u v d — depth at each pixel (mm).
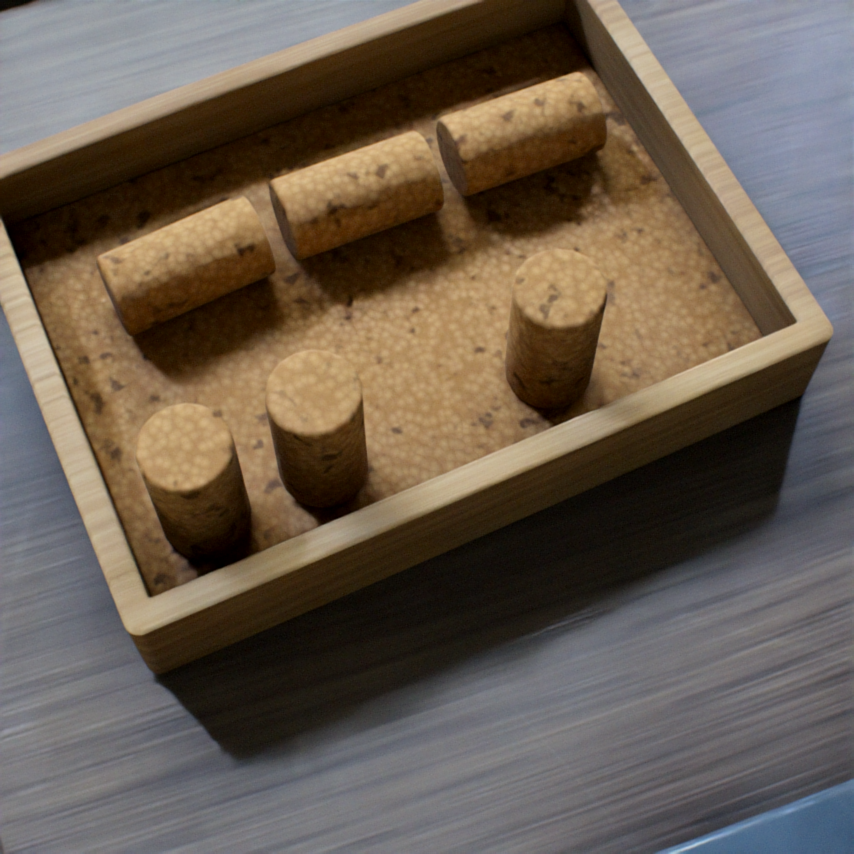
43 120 476
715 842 368
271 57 442
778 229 459
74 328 430
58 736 391
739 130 475
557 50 473
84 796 385
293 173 428
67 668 399
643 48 444
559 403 416
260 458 413
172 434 366
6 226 444
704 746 391
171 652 387
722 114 477
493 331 429
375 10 495
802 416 432
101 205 448
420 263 439
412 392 421
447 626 405
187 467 362
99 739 391
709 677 399
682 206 449
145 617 369
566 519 418
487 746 391
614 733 392
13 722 393
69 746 390
